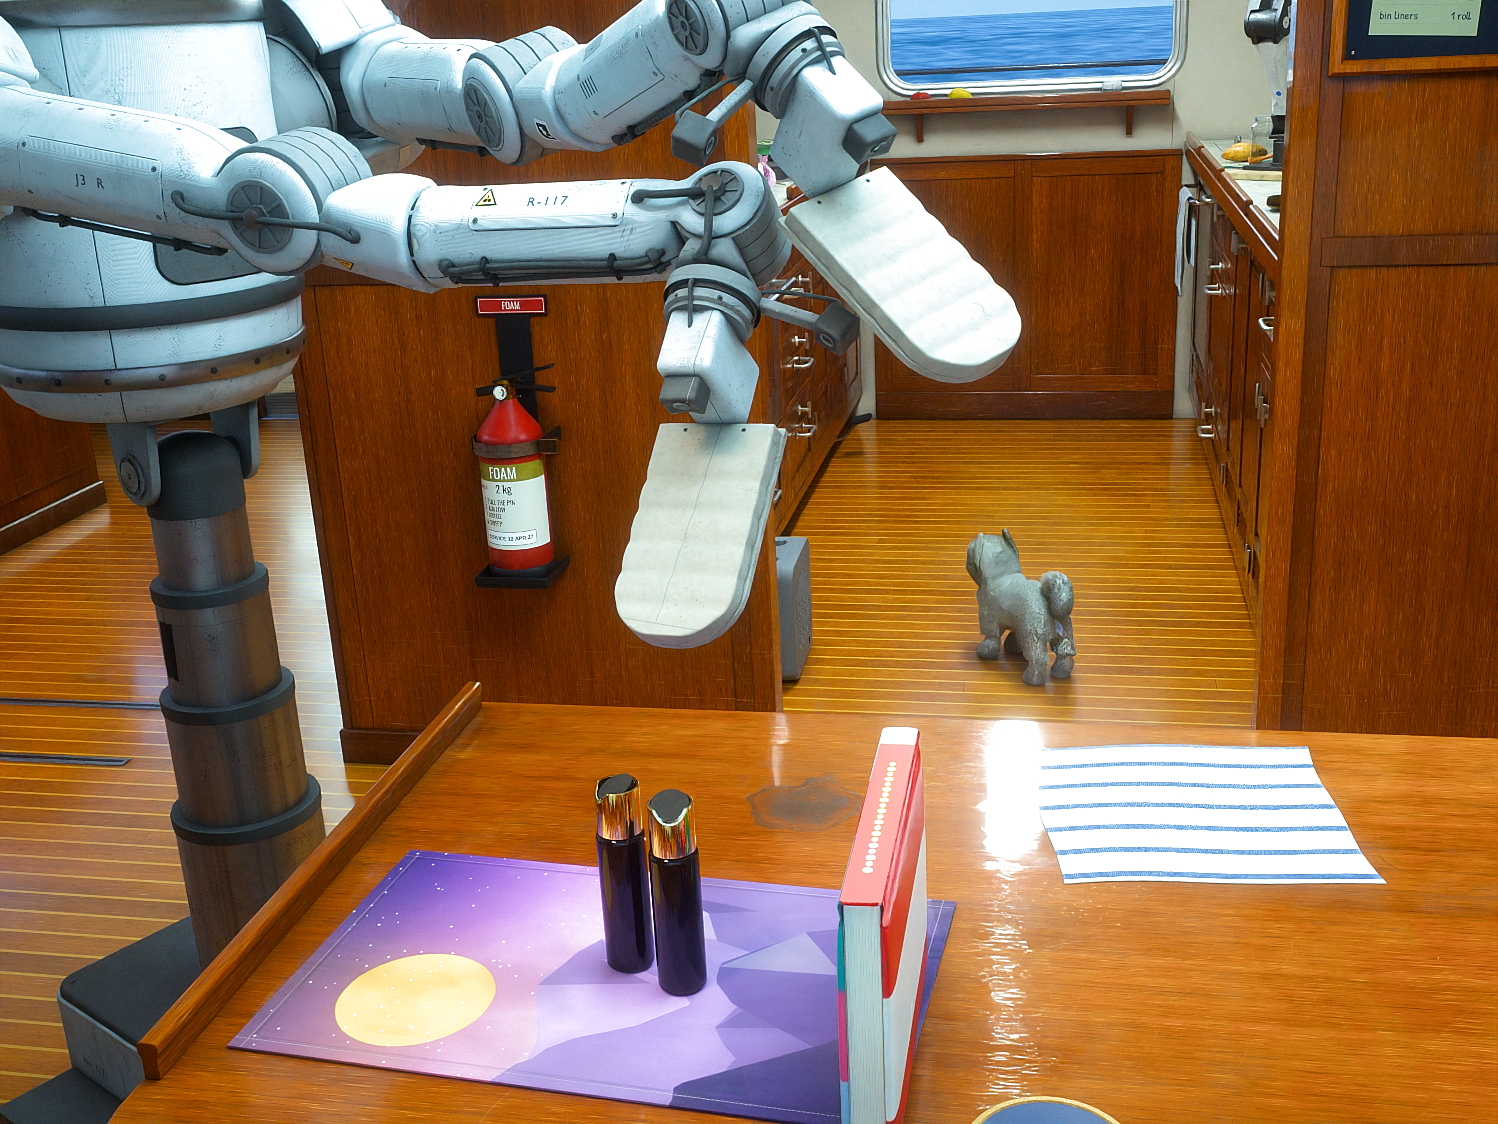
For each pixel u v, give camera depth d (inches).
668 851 38.26
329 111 64.18
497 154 54.65
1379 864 44.13
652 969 40.73
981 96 200.01
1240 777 49.43
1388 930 41.00
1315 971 39.43
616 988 40.00
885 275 40.97
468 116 54.70
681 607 41.75
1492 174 92.30
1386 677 103.10
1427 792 47.98
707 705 113.15
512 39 53.70
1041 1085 35.74
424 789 51.38
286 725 68.69
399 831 48.72
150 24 56.52
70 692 136.15
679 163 101.09
